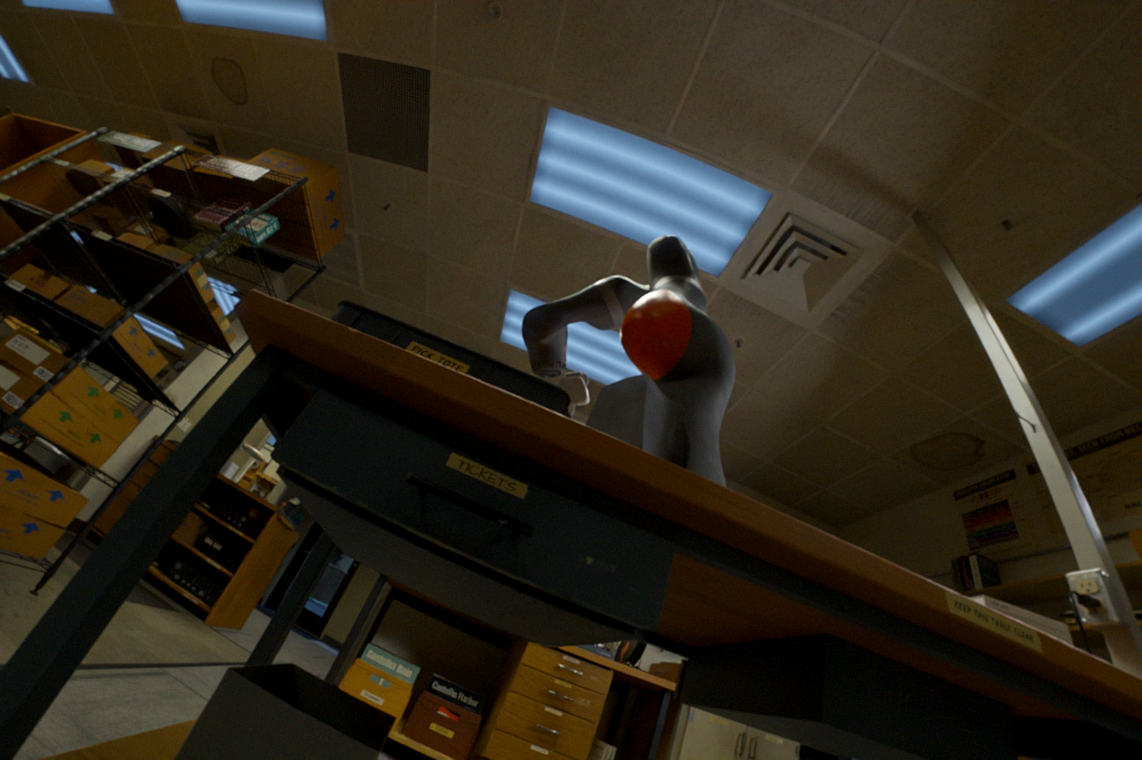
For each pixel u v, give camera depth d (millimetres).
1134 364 1337
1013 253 1317
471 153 2068
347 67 1878
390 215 2621
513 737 1752
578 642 620
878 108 1210
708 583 616
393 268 3025
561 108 1708
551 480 506
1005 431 1913
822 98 1272
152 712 979
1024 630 416
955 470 2283
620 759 2195
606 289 1055
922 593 427
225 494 3332
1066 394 1593
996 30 896
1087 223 1114
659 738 1826
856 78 1173
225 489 3267
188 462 439
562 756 1729
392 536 483
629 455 471
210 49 1974
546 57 1555
